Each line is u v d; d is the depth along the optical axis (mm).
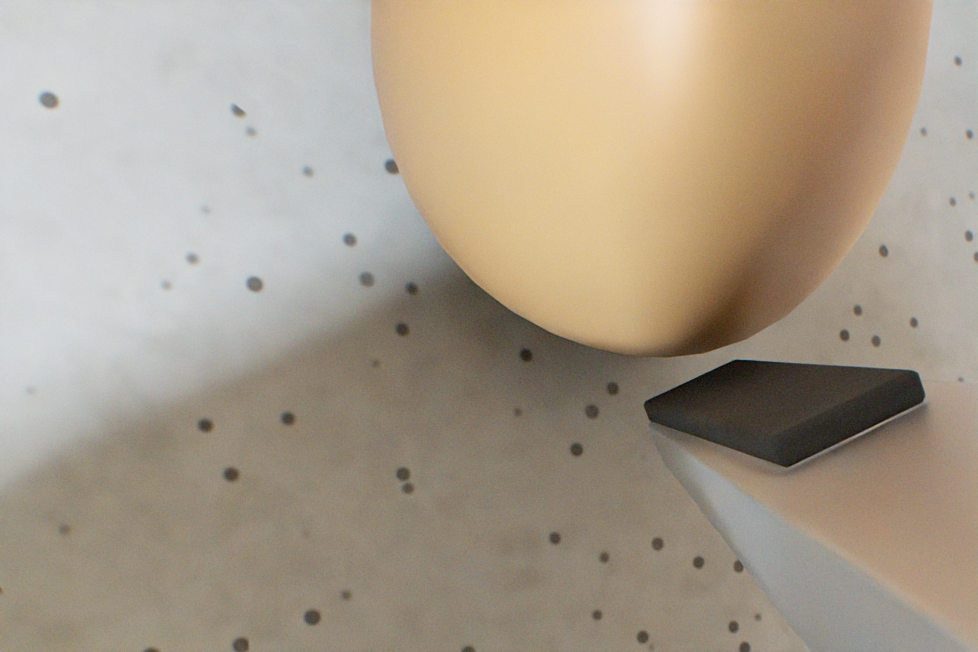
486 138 59
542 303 72
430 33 57
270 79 85
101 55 80
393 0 60
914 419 52
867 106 60
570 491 97
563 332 78
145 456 81
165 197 82
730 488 57
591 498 98
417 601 90
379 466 89
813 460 53
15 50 77
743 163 58
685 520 102
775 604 60
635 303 69
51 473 78
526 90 55
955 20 119
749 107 55
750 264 66
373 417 89
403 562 90
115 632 80
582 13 51
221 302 83
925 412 53
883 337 114
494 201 63
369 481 88
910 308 116
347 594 88
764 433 54
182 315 82
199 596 82
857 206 68
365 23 89
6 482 77
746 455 60
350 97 88
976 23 121
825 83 56
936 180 118
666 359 102
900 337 115
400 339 90
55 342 78
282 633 85
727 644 104
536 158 58
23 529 77
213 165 83
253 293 84
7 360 77
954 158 119
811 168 61
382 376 89
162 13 82
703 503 71
